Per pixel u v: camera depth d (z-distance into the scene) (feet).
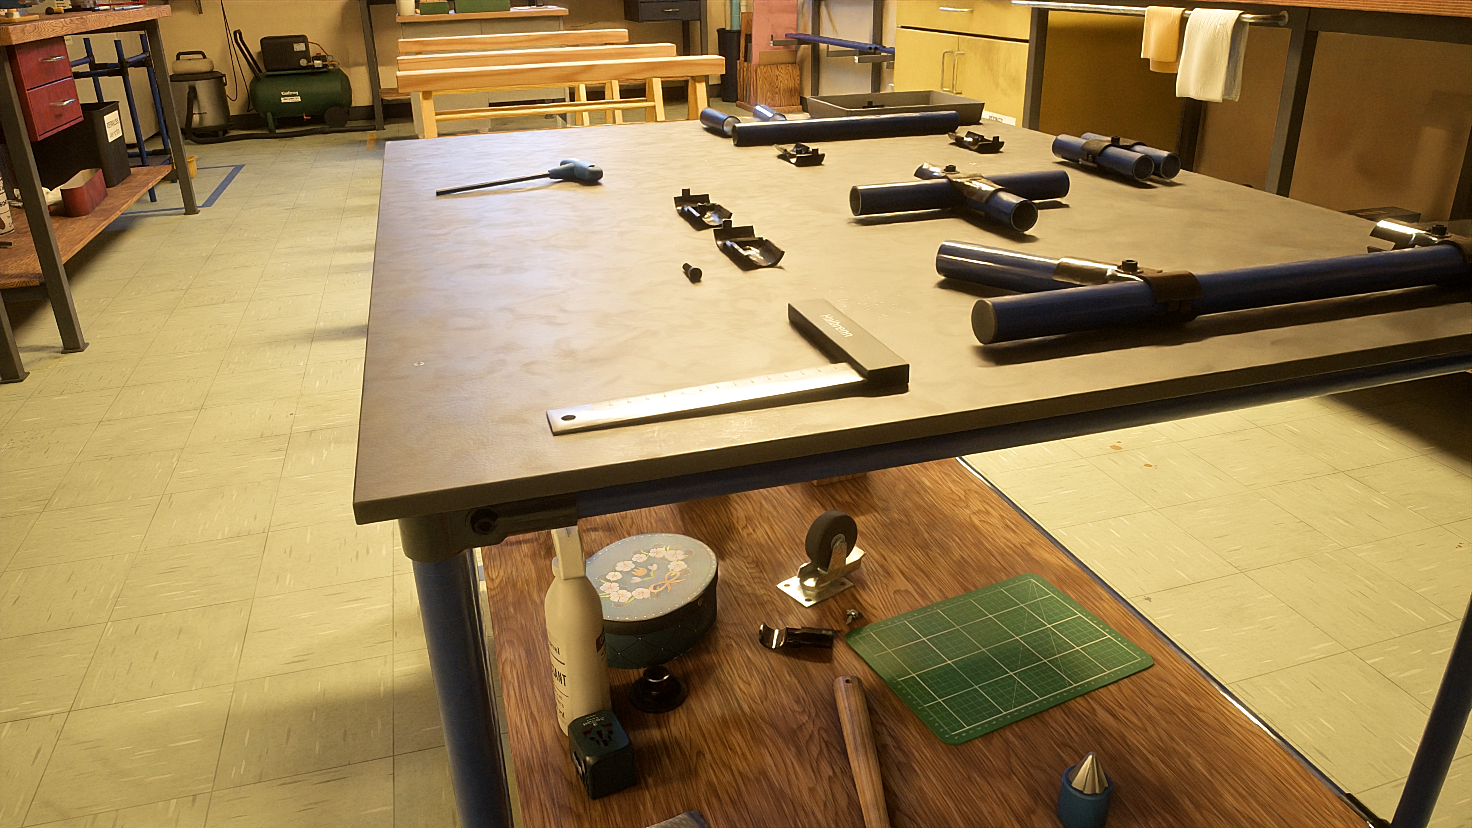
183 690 4.764
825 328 2.043
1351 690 4.589
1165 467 6.678
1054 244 2.762
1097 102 11.009
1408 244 2.437
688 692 3.724
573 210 3.257
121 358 9.017
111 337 9.562
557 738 3.511
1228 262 2.578
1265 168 10.435
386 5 22.697
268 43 21.359
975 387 1.850
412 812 4.053
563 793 3.272
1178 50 7.939
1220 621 5.111
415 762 4.315
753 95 22.872
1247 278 2.140
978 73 11.804
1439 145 8.511
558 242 2.882
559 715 3.507
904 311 2.256
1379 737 4.299
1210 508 6.167
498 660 3.916
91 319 10.097
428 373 1.969
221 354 9.049
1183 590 5.373
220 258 12.175
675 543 4.250
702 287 2.452
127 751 4.379
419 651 5.030
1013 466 6.740
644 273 2.573
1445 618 5.065
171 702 4.684
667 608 3.821
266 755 4.358
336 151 19.374
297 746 4.410
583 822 3.158
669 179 3.693
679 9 22.641
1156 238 2.807
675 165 3.948
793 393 1.803
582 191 3.530
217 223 13.941
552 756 3.429
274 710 4.630
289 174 17.258
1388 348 2.008
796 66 22.525
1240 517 6.058
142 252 12.567
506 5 17.060
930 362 1.969
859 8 19.372
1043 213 3.101
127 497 6.570
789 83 22.629
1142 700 3.619
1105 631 3.987
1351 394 7.722
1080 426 1.925
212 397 8.122
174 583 5.620
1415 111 8.682
